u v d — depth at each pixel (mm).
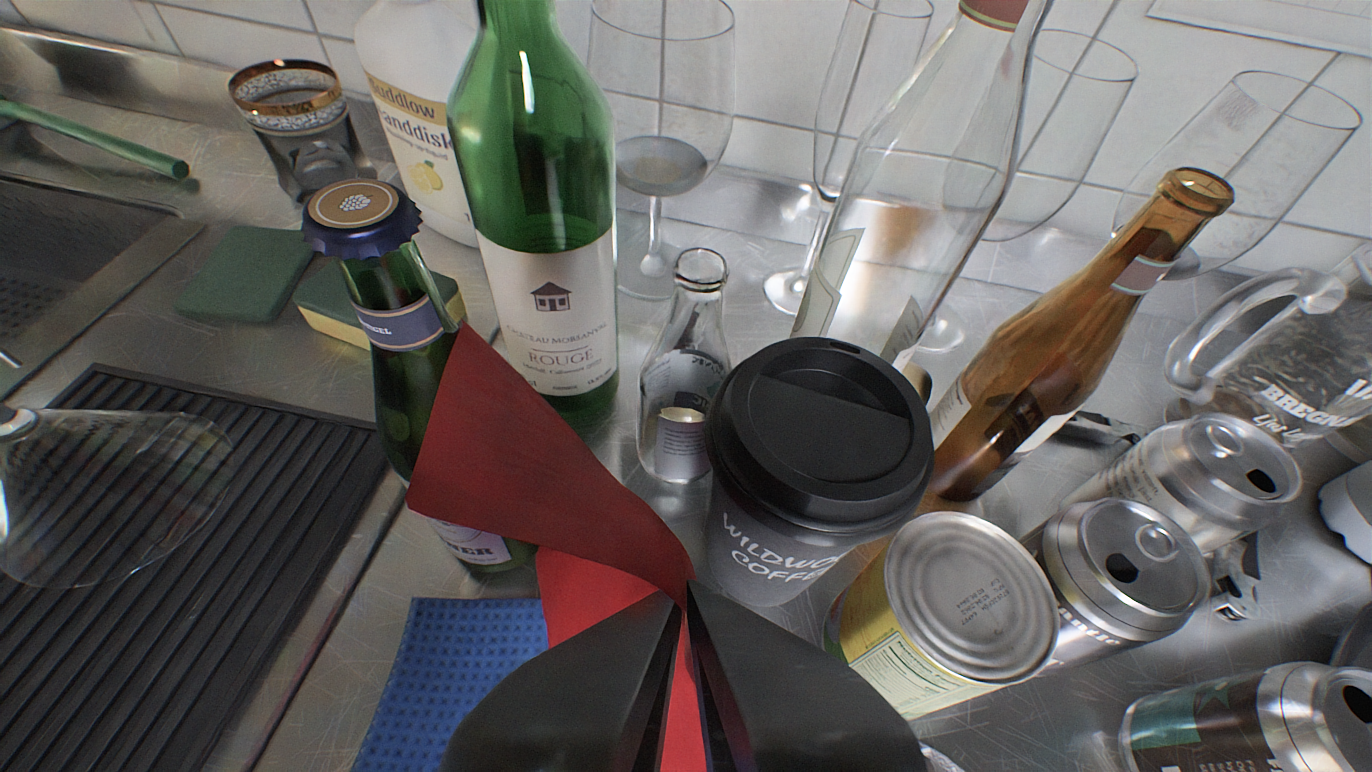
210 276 432
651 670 89
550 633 285
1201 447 294
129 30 511
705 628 103
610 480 167
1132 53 389
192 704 273
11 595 294
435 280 421
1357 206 438
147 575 304
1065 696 322
